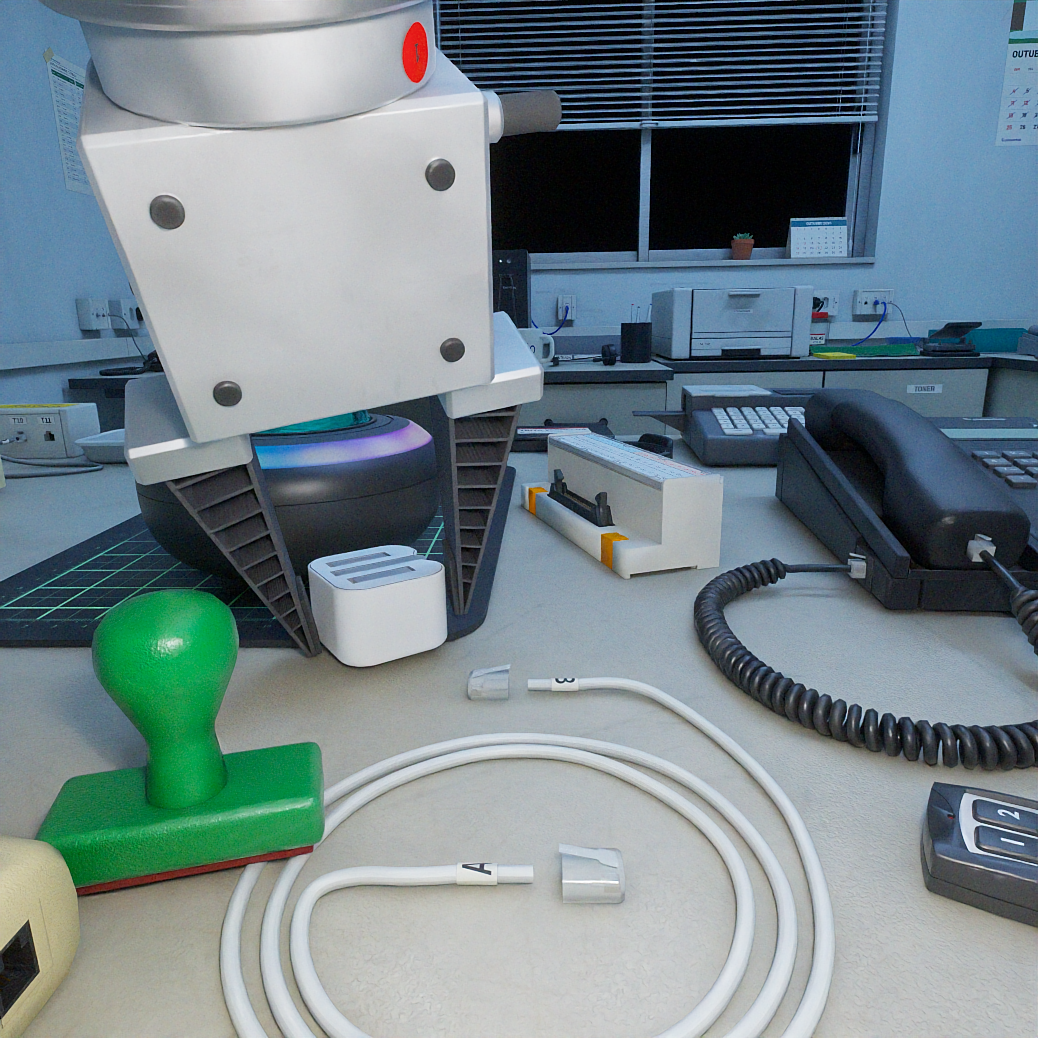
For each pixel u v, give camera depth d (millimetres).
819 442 450
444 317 178
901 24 2178
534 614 326
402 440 351
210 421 175
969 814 175
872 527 338
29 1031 138
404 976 148
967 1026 136
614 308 2404
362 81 135
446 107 147
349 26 129
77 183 1836
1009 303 2361
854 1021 137
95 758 224
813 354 2021
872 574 333
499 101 175
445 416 221
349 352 176
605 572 377
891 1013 138
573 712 245
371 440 338
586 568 383
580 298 2399
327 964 151
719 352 1969
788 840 184
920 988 143
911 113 2236
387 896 168
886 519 348
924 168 2272
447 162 152
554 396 1755
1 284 1577
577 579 368
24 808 201
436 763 213
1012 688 255
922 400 1967
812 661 277
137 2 116
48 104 1732
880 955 151
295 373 175
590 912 163
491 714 245
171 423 194
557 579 368
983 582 310
